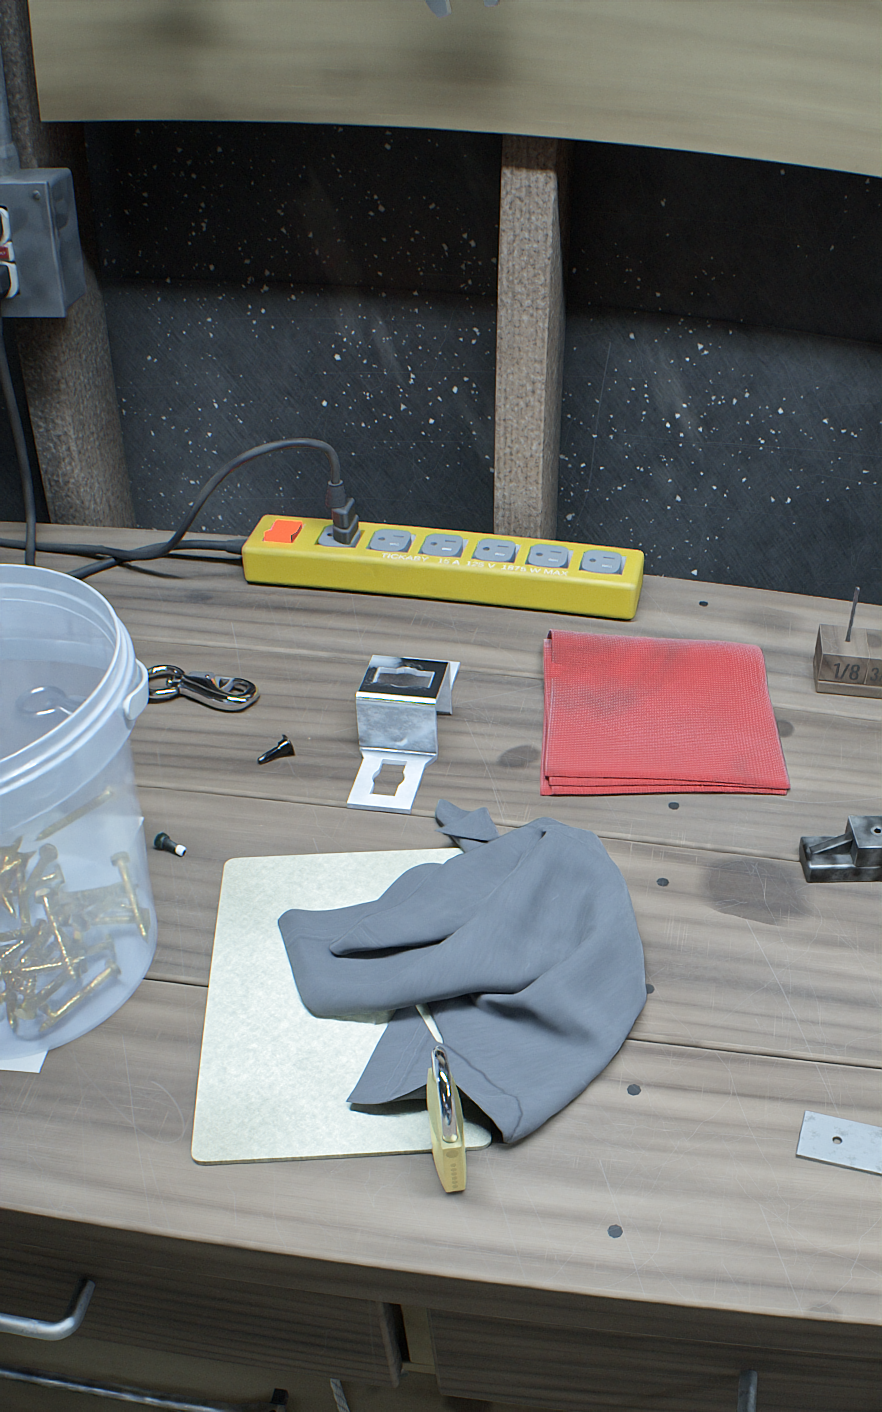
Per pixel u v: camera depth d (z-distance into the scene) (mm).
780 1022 783
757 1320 662
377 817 860
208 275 1020
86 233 973
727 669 988
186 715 909
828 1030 784
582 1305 661
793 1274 672
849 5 776
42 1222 642
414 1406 1278
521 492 1072
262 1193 663
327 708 930
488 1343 736
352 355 1073
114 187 961
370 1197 671
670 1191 697
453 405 1106
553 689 960
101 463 1095
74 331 994
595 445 1131
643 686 975
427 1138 695
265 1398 1260
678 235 995
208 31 788
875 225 981
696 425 1114
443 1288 657
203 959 762
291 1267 653
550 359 1005
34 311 907
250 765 880
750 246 999
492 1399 787
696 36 795
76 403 1025
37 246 870
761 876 864
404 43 799
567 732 928
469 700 953
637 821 886
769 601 1089
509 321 966
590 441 1129
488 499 1172
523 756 918
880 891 869
